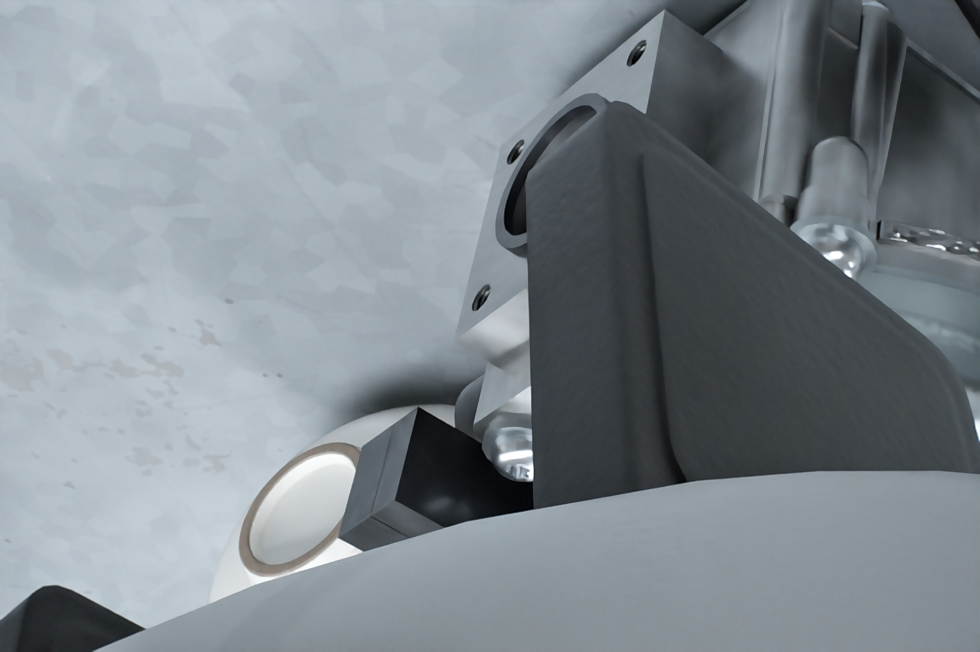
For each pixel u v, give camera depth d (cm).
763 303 6.7
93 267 40.5
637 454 5.6
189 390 43.3
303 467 40.2
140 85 36.0
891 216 29.0
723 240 6.8
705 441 5.9
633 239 6.3
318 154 36.6
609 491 5.5
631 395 5.7
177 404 43.8
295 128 36.2
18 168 38.5
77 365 43.3
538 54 33.7
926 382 7.4
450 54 34.1
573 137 6.8
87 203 38.9
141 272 40.4
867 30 30.6
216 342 41.8
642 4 32.4
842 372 6.9
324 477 39.8
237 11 34.2
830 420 6.6
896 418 7.0
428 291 39.2
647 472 5.5
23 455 46.6
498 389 31.7
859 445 6.6
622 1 32.5
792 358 6.6
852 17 30.7
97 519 48.3
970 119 31.6
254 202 38.0
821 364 6.8
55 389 44.2
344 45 34.3
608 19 32.8
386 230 38.0
